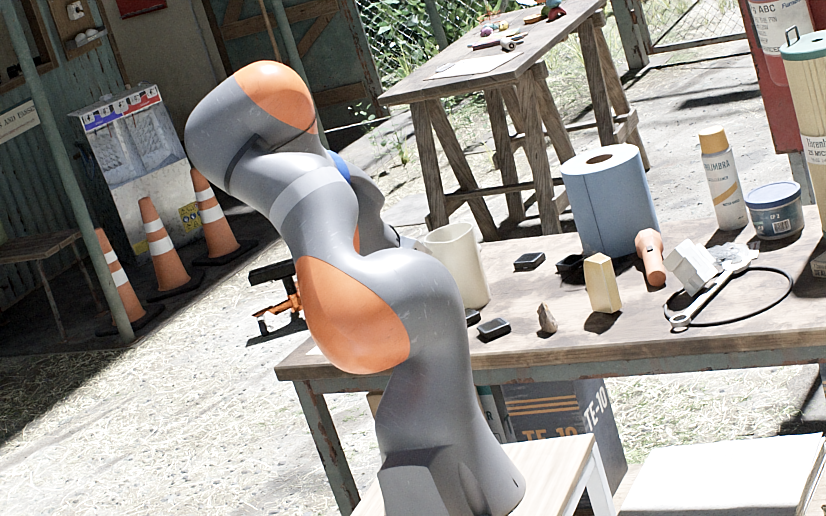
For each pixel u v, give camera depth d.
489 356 2.803
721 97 7.339
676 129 7.038
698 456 3.259
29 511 5.004
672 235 3.098
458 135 7.832
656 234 2.991
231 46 9.328
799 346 2.482
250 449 4.958
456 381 2.320
